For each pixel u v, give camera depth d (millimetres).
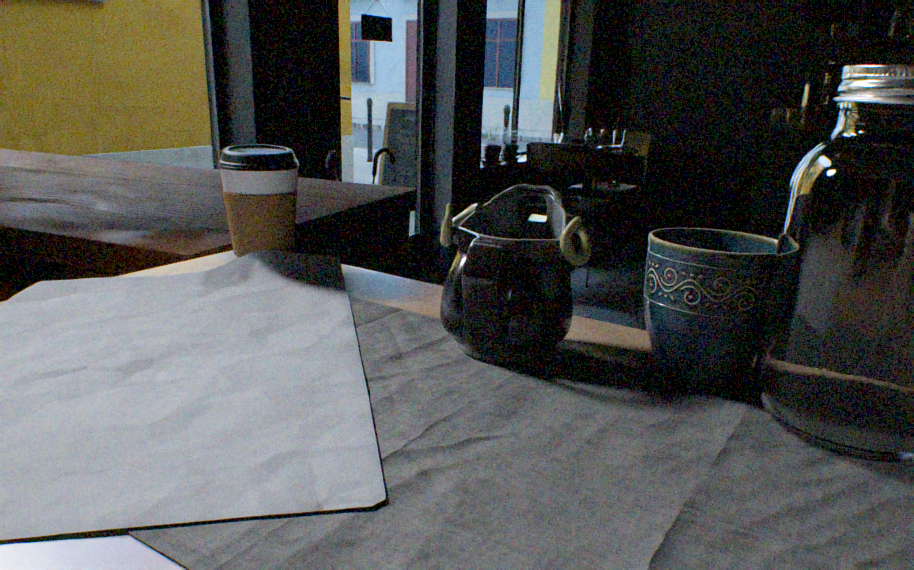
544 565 256
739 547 268
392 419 359
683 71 5204
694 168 5164
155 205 912
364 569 251
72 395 375
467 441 338
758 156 4693
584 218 4625
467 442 337
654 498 295
